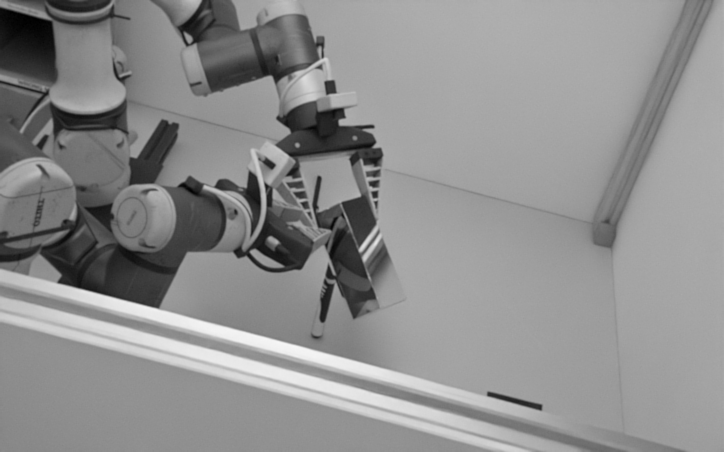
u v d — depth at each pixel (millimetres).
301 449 548
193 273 1546
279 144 1312
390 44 1744
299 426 539
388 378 552
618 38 1684
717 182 1350
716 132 1410
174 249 1050
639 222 1678
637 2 1649
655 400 1367
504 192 1860
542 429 550
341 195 1779
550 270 1733
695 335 1280
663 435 1302
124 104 1392
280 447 549
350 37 1747
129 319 551
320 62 1297
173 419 549
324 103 1291
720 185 1336
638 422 1414
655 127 1722
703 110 1497
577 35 1690
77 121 1360
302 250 1149
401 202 1799
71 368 540
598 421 1476
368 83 1786
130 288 1054
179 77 1833
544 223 1838
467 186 1864
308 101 1336
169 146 1766
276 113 1842
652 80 1709
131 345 533
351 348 1488
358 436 537
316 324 1475
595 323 1647
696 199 1417
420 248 1707
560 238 1812
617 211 1813
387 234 1719
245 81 1379
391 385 550
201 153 1792
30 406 559
